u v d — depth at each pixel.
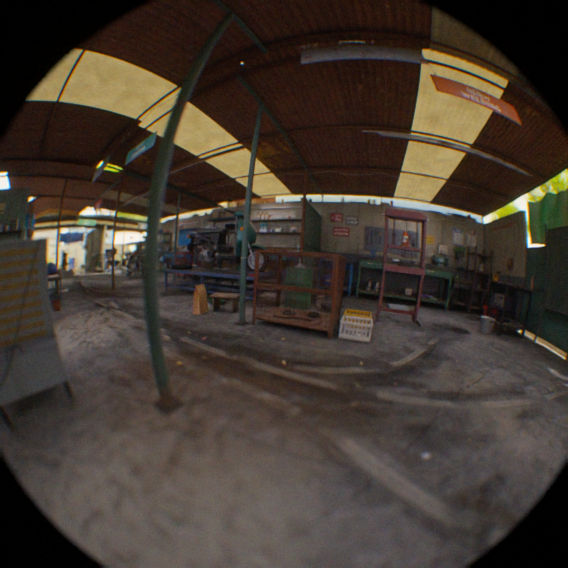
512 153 0.953
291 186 4.471
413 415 0.760
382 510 0.319
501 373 0.919
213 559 0.157
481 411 0.632
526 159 0.815
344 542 0.231
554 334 0.926
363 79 1.098
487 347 1.454
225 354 1.374
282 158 3.158
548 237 0.999
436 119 1.282
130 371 0.937
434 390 0.935
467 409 0.690
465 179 2.220
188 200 5.561
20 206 1.028
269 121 2.076
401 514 0.282
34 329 0.392
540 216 1.169
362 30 0.460
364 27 0.421
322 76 1.176
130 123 1.556
